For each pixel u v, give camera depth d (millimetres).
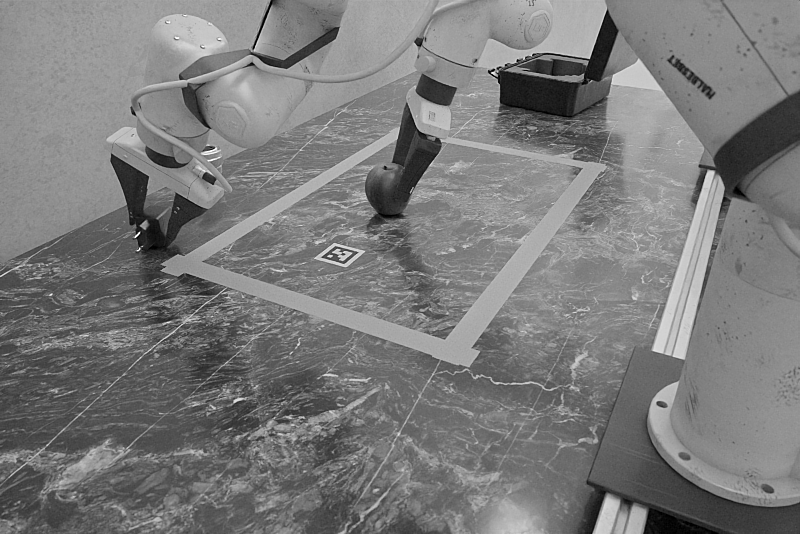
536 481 506
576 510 483
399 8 1700
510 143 1187
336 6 561
